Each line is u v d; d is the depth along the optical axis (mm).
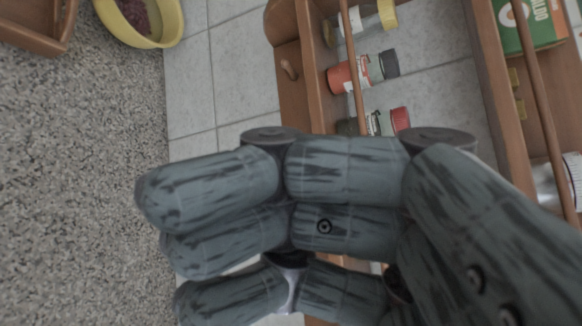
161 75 725
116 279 554
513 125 349
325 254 525
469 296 56
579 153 362
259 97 630
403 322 75
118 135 606
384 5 455
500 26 418
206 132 674
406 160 67
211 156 65
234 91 655
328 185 70
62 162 512
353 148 70
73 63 556
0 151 445
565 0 445
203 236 69
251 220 76
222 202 63
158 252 636
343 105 534
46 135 499
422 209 57
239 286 77
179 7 690
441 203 52
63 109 528
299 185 72
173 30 684
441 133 70
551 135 337
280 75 593
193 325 71
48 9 525
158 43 673
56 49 500
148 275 608
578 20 437
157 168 61
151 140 670
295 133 77
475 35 400
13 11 482
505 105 353
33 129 485
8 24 443
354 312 82
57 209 494
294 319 555
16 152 461
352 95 554
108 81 608
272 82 621
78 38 572
